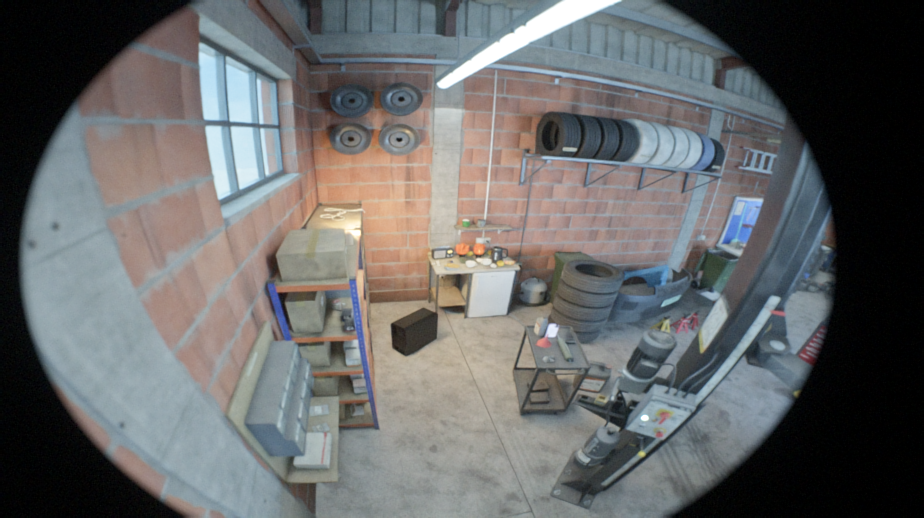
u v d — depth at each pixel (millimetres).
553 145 3535
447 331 3916
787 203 735
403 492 1898
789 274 797
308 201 3055
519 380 2882
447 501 1829
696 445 2083
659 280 5031
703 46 3043
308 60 2756
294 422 1264
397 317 4201
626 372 1440
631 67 3233
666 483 1787
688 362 1215
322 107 3119
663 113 3626
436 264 3919
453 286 4489
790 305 4257
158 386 653
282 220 2124
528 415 2627
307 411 1516
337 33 2755
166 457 589
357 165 3515
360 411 2541
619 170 3998
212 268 1093
